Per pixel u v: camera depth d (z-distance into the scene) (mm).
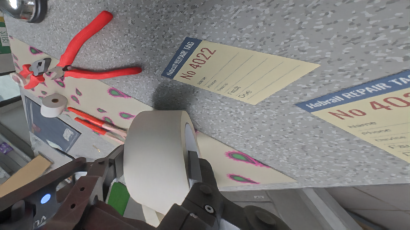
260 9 91
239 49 108
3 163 1567
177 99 160
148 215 161
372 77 85
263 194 860
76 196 57
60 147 511
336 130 107
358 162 111
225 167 180
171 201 77
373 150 103
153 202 86
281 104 115
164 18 121
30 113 459
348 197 919
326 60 90
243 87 121
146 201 89
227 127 149
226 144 162
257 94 119
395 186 769
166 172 82
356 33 79
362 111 94
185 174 76
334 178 126
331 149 115
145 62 154
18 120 2120
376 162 106
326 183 132
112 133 273
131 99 194
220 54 116
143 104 189
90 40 174
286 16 88
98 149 351
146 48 144
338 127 105
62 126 381
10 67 1687
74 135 375
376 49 79
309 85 100
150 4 120
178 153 84
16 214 57
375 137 98
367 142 102
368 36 78
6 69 1662
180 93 154
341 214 763
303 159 130
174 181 78
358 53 82
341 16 78
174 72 143
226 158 171
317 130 113
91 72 191
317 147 119
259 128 134
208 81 132
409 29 71
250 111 129
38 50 238
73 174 83
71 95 268
